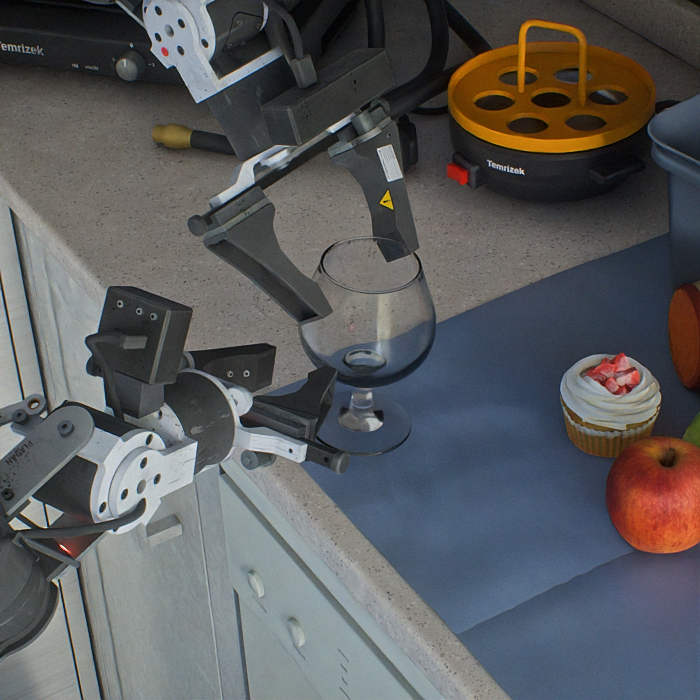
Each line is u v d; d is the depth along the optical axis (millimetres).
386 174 1147
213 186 1481
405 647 1078
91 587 1832
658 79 1596
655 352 1268
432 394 1242
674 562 1095
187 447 944
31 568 912
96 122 1577
